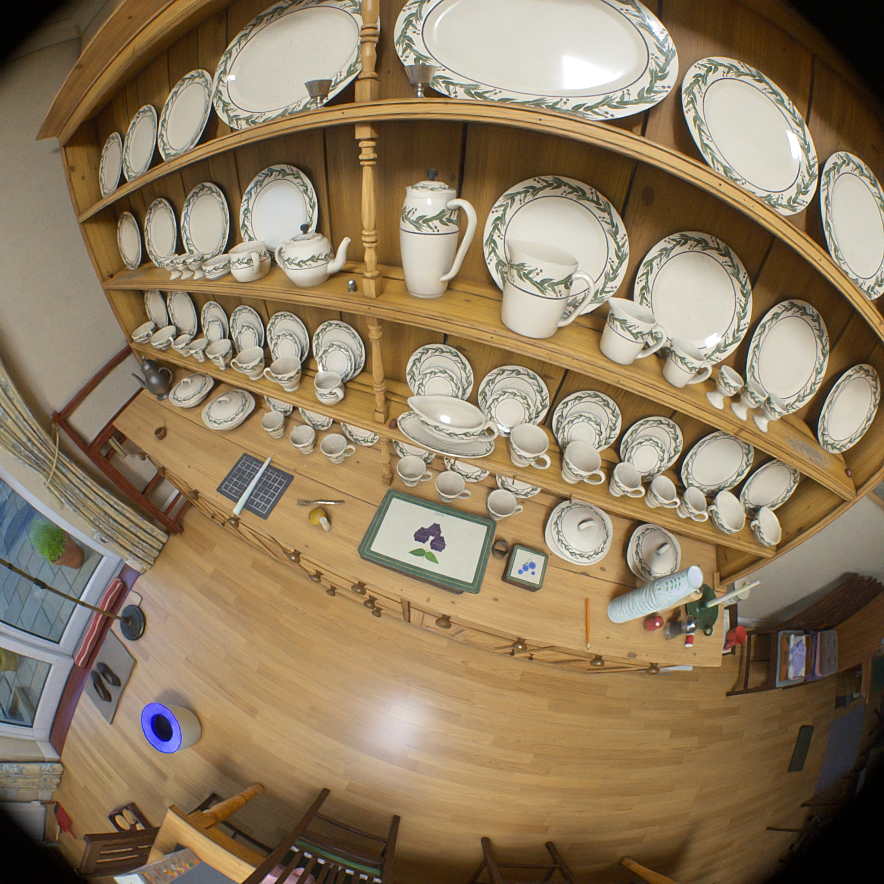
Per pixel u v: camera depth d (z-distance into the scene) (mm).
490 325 474
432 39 229
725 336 399
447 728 1176
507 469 702
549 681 1325
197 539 1727
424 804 876
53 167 340
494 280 566
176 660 1207
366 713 1212
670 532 894
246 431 1105
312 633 1466
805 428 392
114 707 843
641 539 807
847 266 146
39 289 579
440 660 1420
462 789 938
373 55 211
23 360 604
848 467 316
